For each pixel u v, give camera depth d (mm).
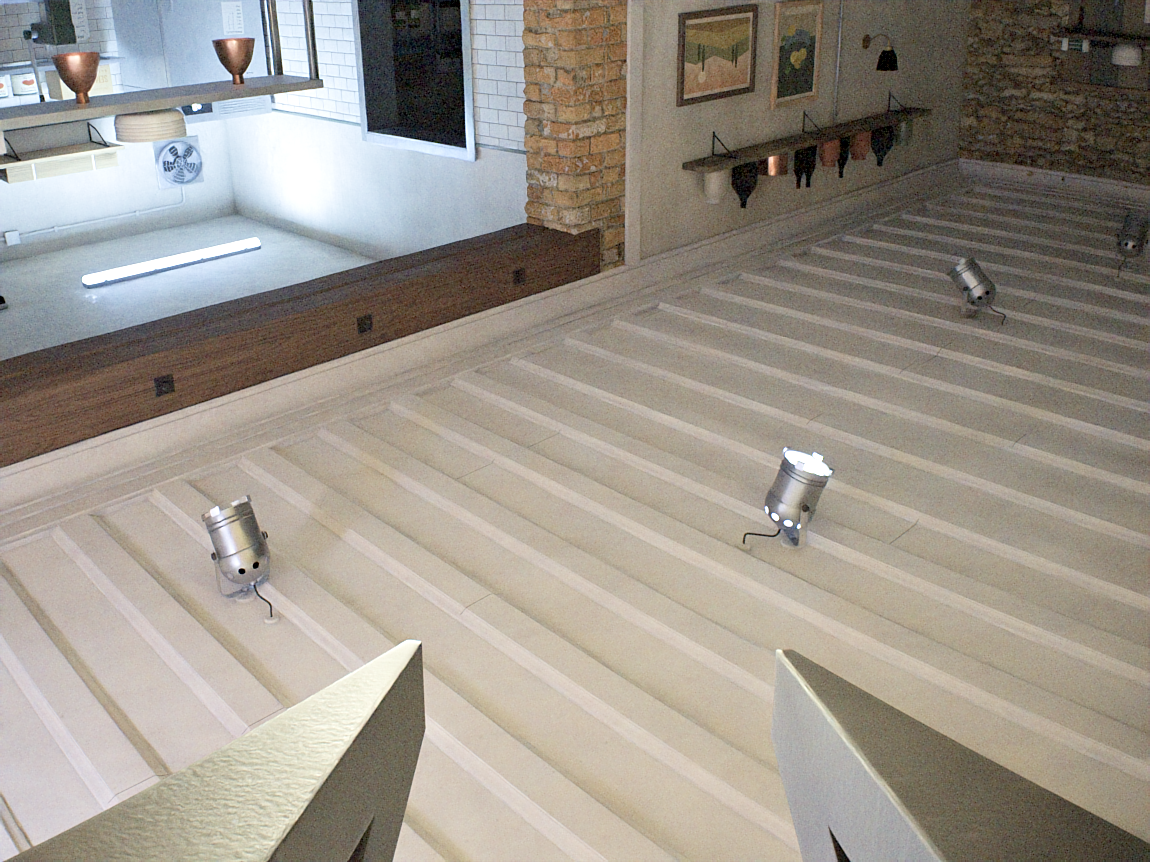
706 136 5465
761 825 2078
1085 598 2719
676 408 3934
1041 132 6885
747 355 4405
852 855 79
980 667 2464
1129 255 5183
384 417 4024
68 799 2226
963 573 2883
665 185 5335
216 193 8098
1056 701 2316
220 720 2456
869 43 6269
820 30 5884
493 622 2736
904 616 2717
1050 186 6870
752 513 3220
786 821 2062
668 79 5167
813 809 90
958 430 3688
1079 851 62
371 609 2854
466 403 4114
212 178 8049
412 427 3928
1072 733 2212
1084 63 6494
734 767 2216
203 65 6920
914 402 3897
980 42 7060
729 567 2930
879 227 6251
